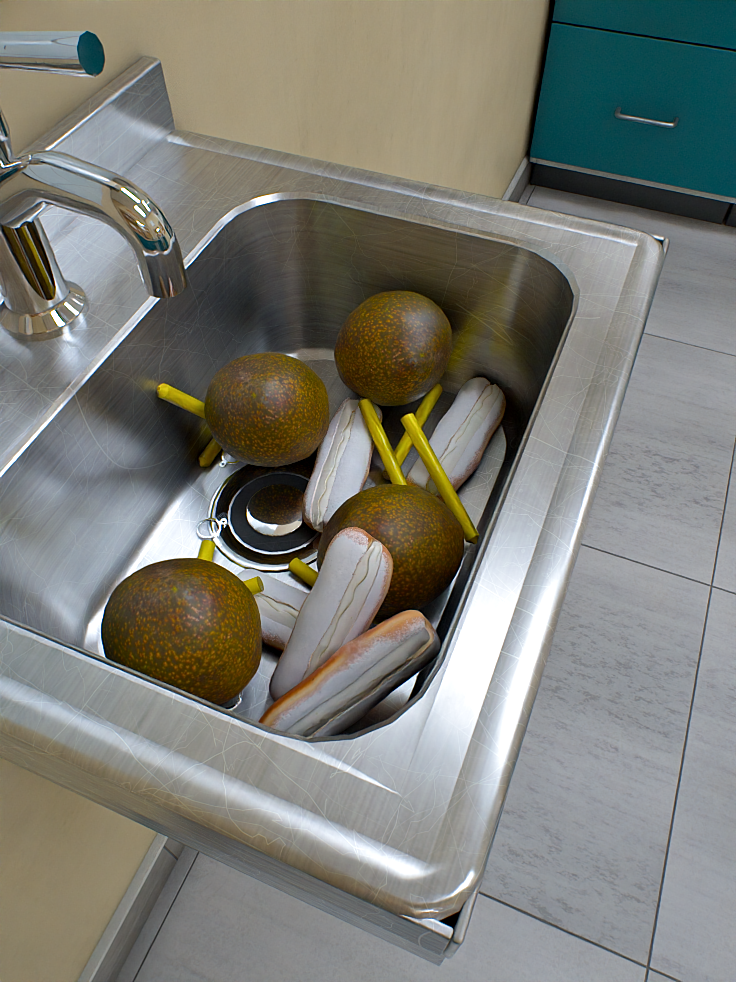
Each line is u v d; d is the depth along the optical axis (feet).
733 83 5.221
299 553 1.531
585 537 4.402
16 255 1.222
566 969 3.131
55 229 1.502
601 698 3.822
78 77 1.503
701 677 3.883
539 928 3.220
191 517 1.592
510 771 0.882
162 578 1.143
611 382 1.249
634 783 3.572
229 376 1.476
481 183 5.091
